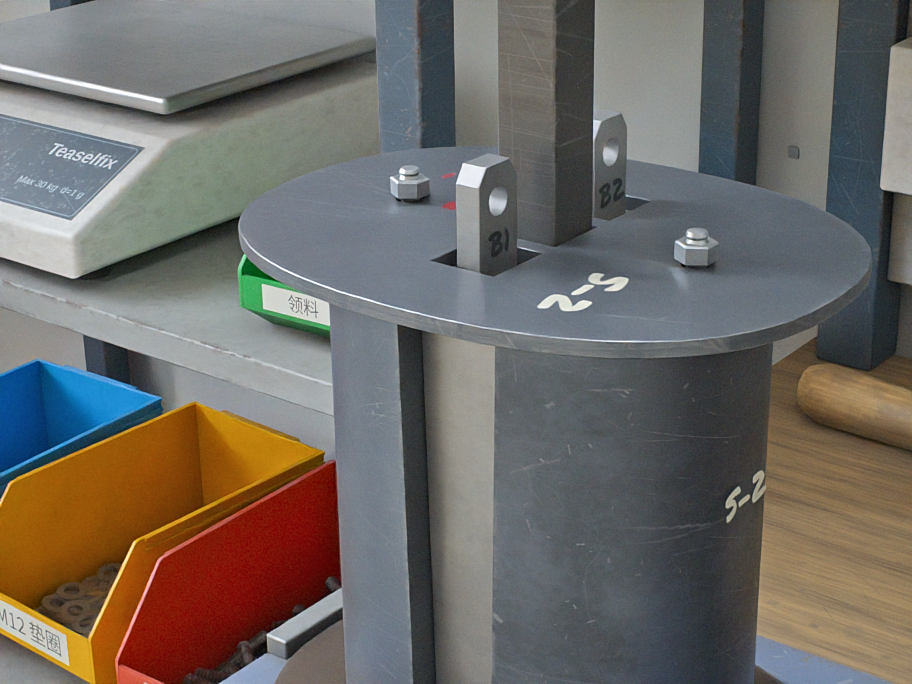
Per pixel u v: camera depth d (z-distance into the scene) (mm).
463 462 646
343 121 1324
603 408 597
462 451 644
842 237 637
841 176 1144
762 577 939
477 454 640
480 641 669
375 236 645
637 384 592
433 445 652
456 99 1385
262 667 777
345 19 1429
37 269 1209
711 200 677
